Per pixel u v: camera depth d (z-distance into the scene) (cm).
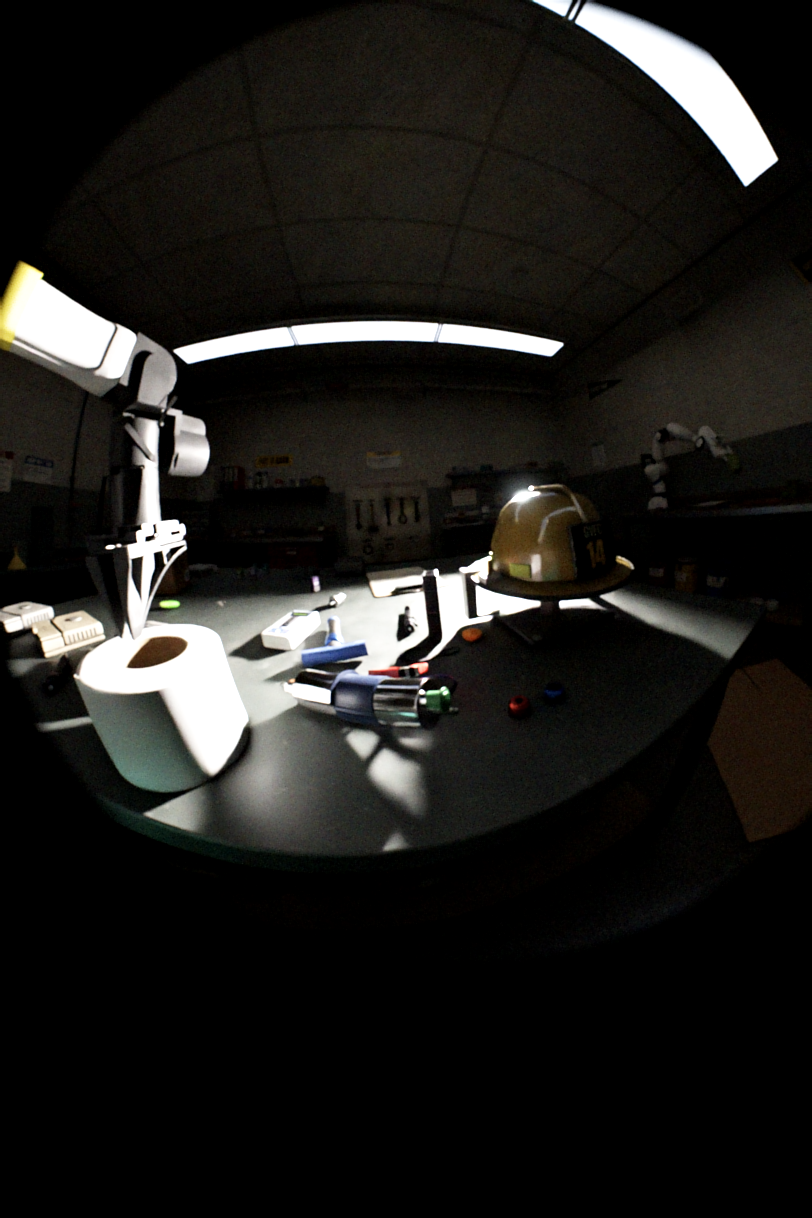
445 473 309.0
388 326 181.1
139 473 13.0
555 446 355.7
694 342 148.6
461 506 309.1
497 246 144.7
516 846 23.3
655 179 66.8
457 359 310.9
